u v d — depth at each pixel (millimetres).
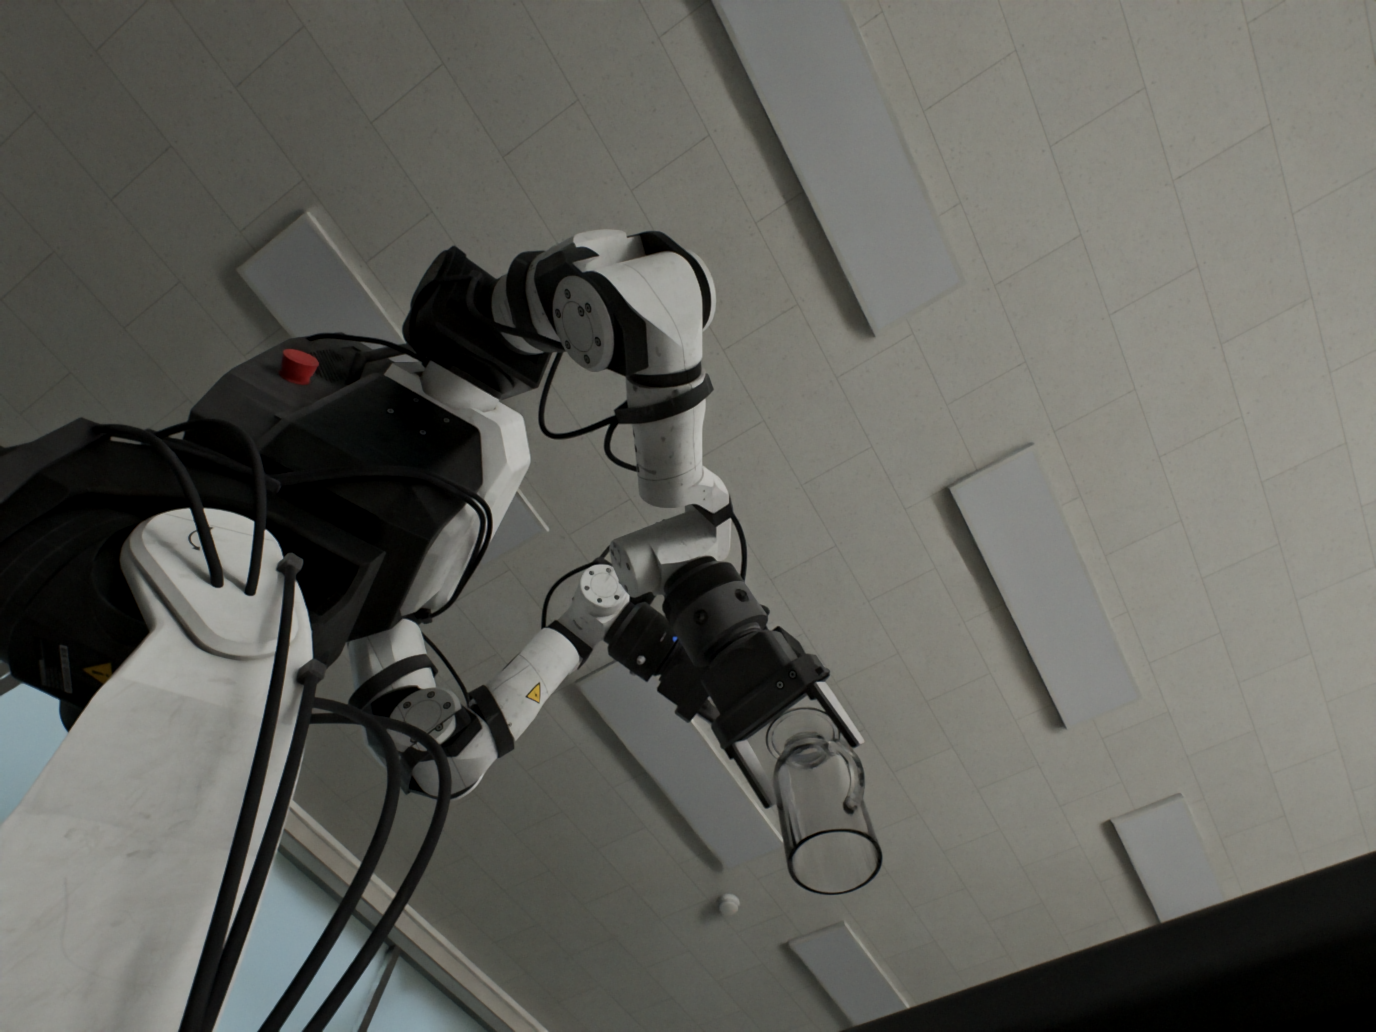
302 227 1994
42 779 276
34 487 396
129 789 289
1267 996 265
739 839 2960
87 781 283
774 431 2241
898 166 1897
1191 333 2086
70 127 1925
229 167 1958
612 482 2326
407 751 624
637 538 617
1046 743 2743
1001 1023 285
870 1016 3442
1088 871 3030
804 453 2269
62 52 1852
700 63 1831
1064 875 3043
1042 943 3230
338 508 551
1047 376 2149
